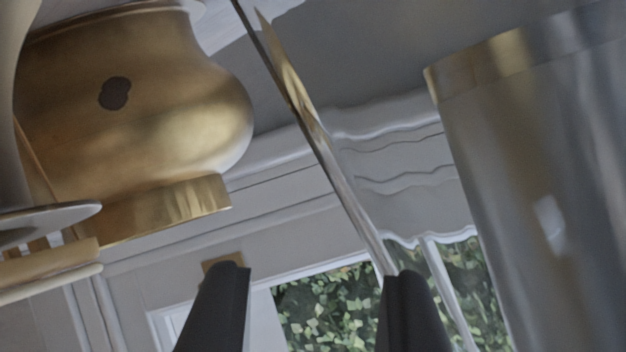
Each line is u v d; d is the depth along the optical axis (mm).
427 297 71
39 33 338
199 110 340
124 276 1087
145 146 331
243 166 935
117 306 1093
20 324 1153
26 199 107
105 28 342
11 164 106
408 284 71
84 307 1087
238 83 367
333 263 1015
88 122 328
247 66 998
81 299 1087
